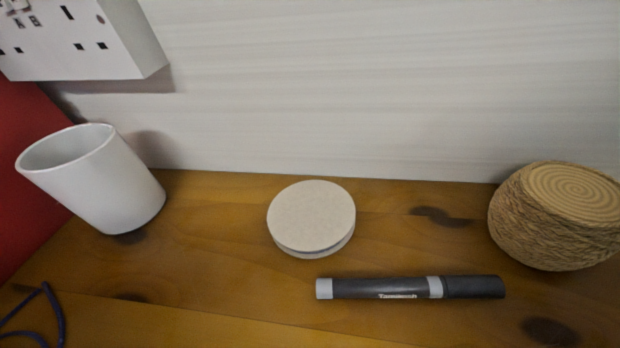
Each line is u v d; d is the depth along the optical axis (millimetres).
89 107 292
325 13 187
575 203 170
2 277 236
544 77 195
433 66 201
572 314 178
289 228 234
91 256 251
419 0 172
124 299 216
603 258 172
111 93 272
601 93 197
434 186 274
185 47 222
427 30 184
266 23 198
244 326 192
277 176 310
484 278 183
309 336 183
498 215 205
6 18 190
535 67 191
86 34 190
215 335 189
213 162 327
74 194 218
